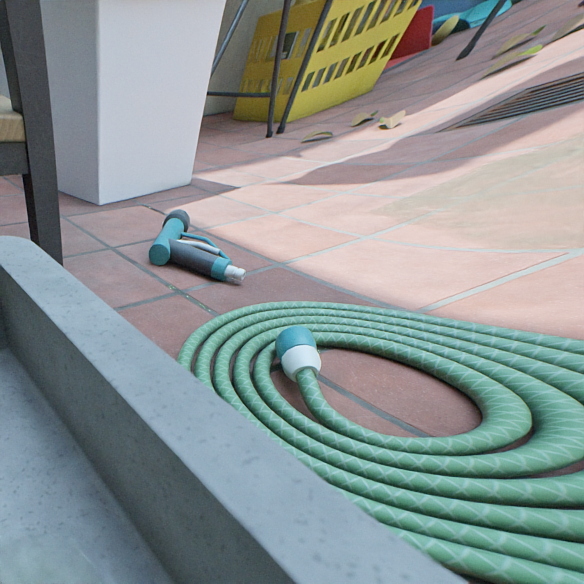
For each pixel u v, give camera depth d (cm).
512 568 25.1
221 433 16.2
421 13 205.5
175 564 19.2
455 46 192.2
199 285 57.4
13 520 23.2
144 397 17.9
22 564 21.2
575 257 56.8
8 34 36.5
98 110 76.9
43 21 80.3
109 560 21.4
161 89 83.5
